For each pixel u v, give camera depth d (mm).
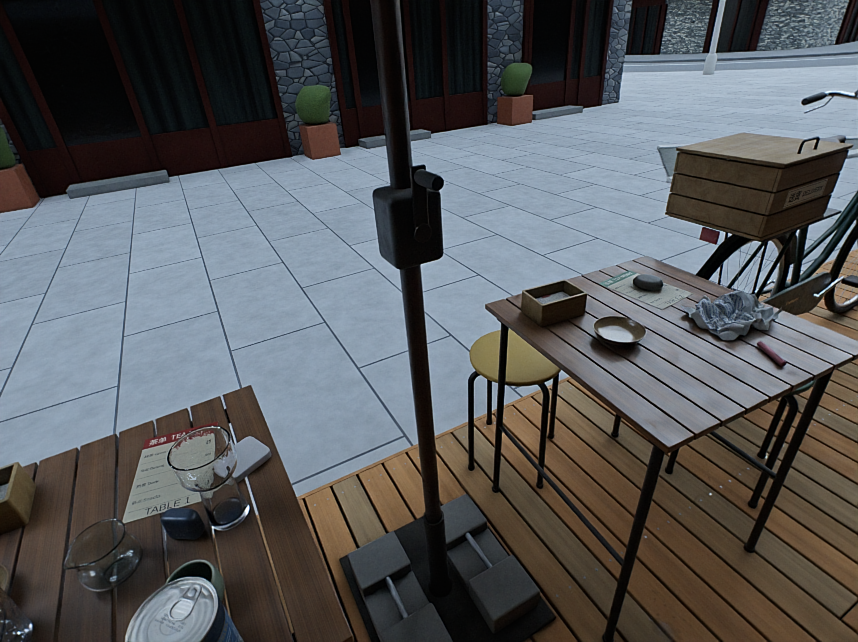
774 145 1409
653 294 1195
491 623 1162
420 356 866
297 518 695
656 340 1021
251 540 669
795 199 1337
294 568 627
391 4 585
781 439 1299
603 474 1596
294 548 653
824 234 1880
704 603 1218
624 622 1193
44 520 725
